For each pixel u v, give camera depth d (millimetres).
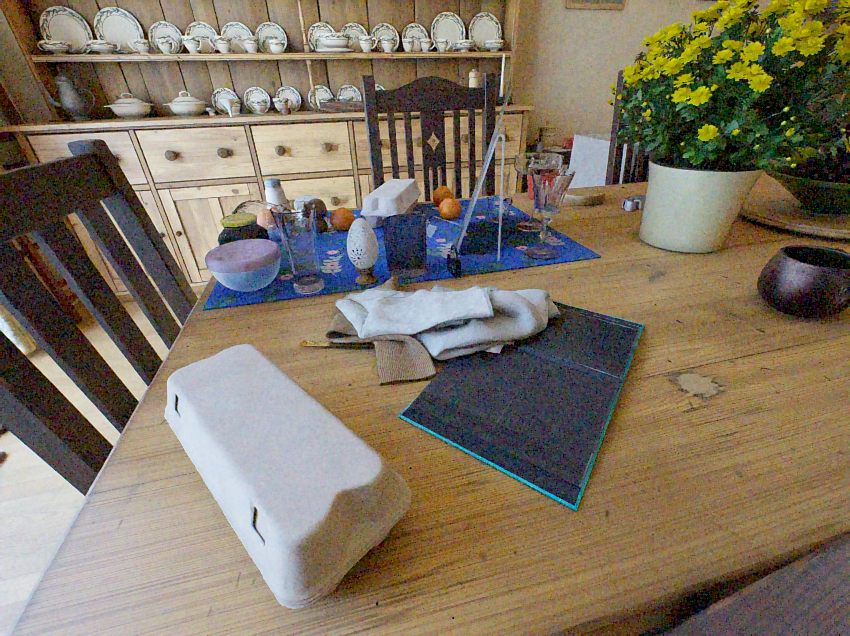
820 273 498
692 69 645
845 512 297
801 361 457
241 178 2087
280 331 545
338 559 230
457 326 502
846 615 161
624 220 951
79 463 449
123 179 657
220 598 256
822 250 552
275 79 2254
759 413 387
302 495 235
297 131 2043
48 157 1839
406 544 284
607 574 263
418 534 290
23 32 1822
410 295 586
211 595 258
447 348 455
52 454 435
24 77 2016
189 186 2046
